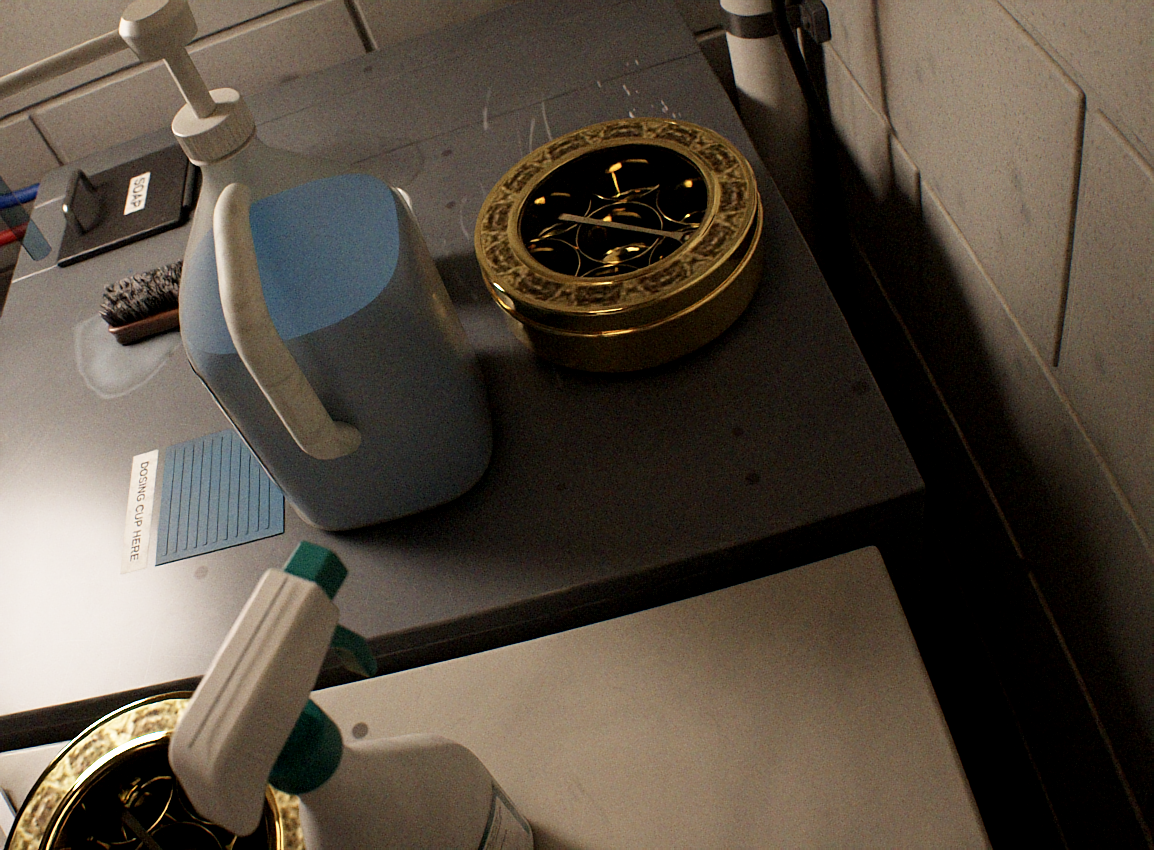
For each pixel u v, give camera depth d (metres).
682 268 0.690
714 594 0.604
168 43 0.526
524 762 0.572
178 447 0.831
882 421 0.641
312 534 0.731
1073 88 0.452
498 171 0.935
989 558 0.797
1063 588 0.639
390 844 0.415
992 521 0.766
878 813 0.489
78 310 1.004
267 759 0.354
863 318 1.028
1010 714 0.831
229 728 0.340
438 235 0.903
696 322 0.703
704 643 0.585
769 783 0.519
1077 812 0.691
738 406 0.687
